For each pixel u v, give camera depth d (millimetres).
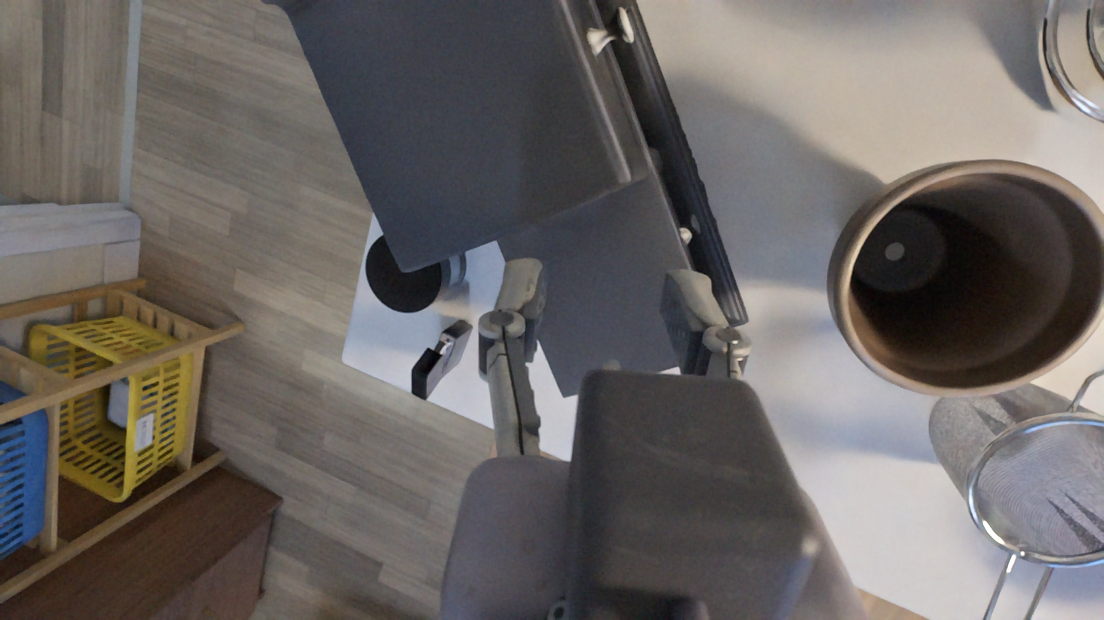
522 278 156
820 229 351
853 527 393
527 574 66
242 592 1522
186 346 1287
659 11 343
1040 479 336
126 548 1297
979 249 305
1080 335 245
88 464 1391
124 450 1455
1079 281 250
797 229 354
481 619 64
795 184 348
